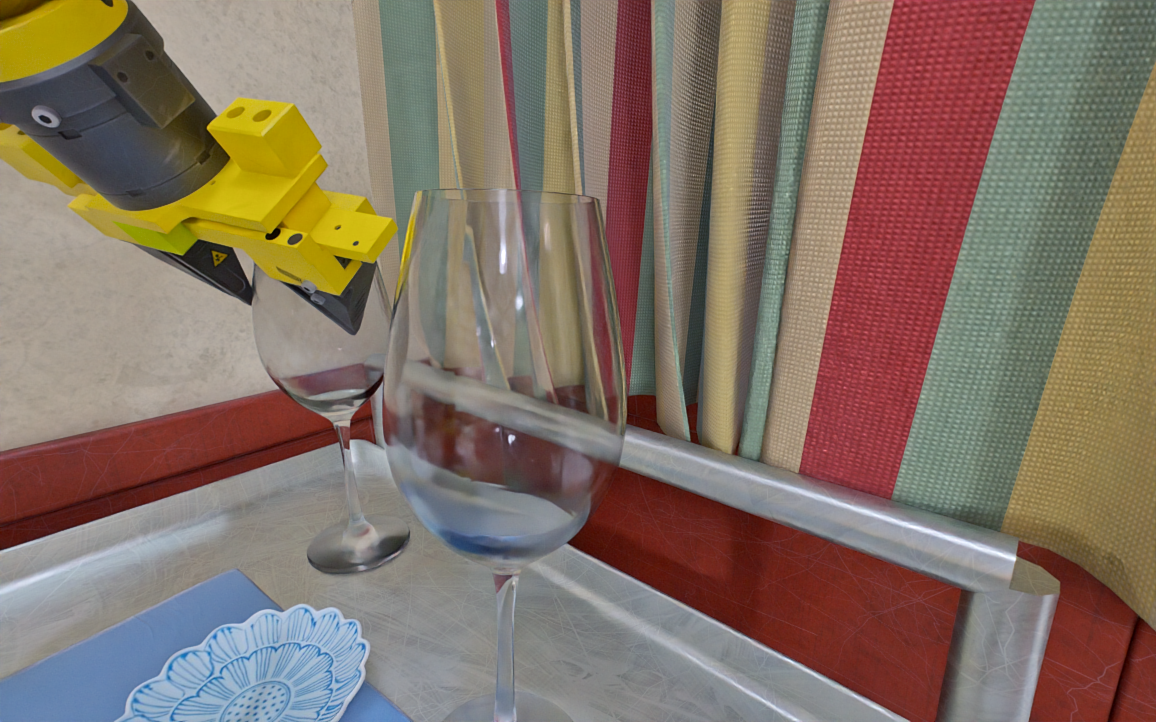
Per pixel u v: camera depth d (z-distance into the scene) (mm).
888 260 199
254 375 476
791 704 244
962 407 207
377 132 389
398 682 265
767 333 236
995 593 187
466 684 263
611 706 249
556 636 292
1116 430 190
